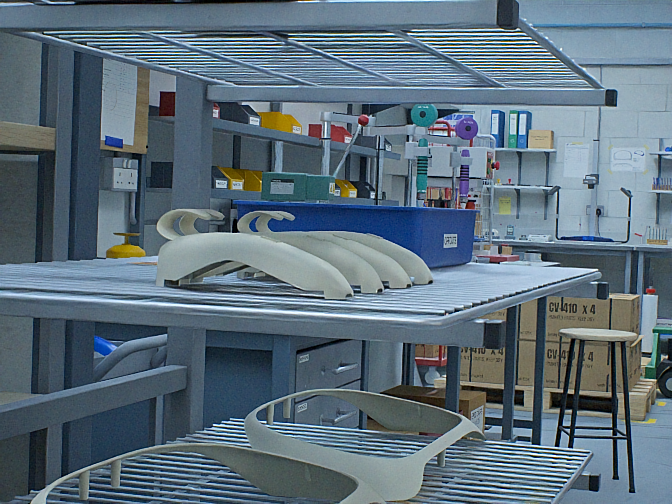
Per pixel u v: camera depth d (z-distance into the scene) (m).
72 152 1.745
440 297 1.053
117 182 3.506
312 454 1.417
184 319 1.047
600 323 7.550
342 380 3.241
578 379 5.514
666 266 11.354
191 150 1.770
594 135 11.518
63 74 1.695
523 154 11.706
